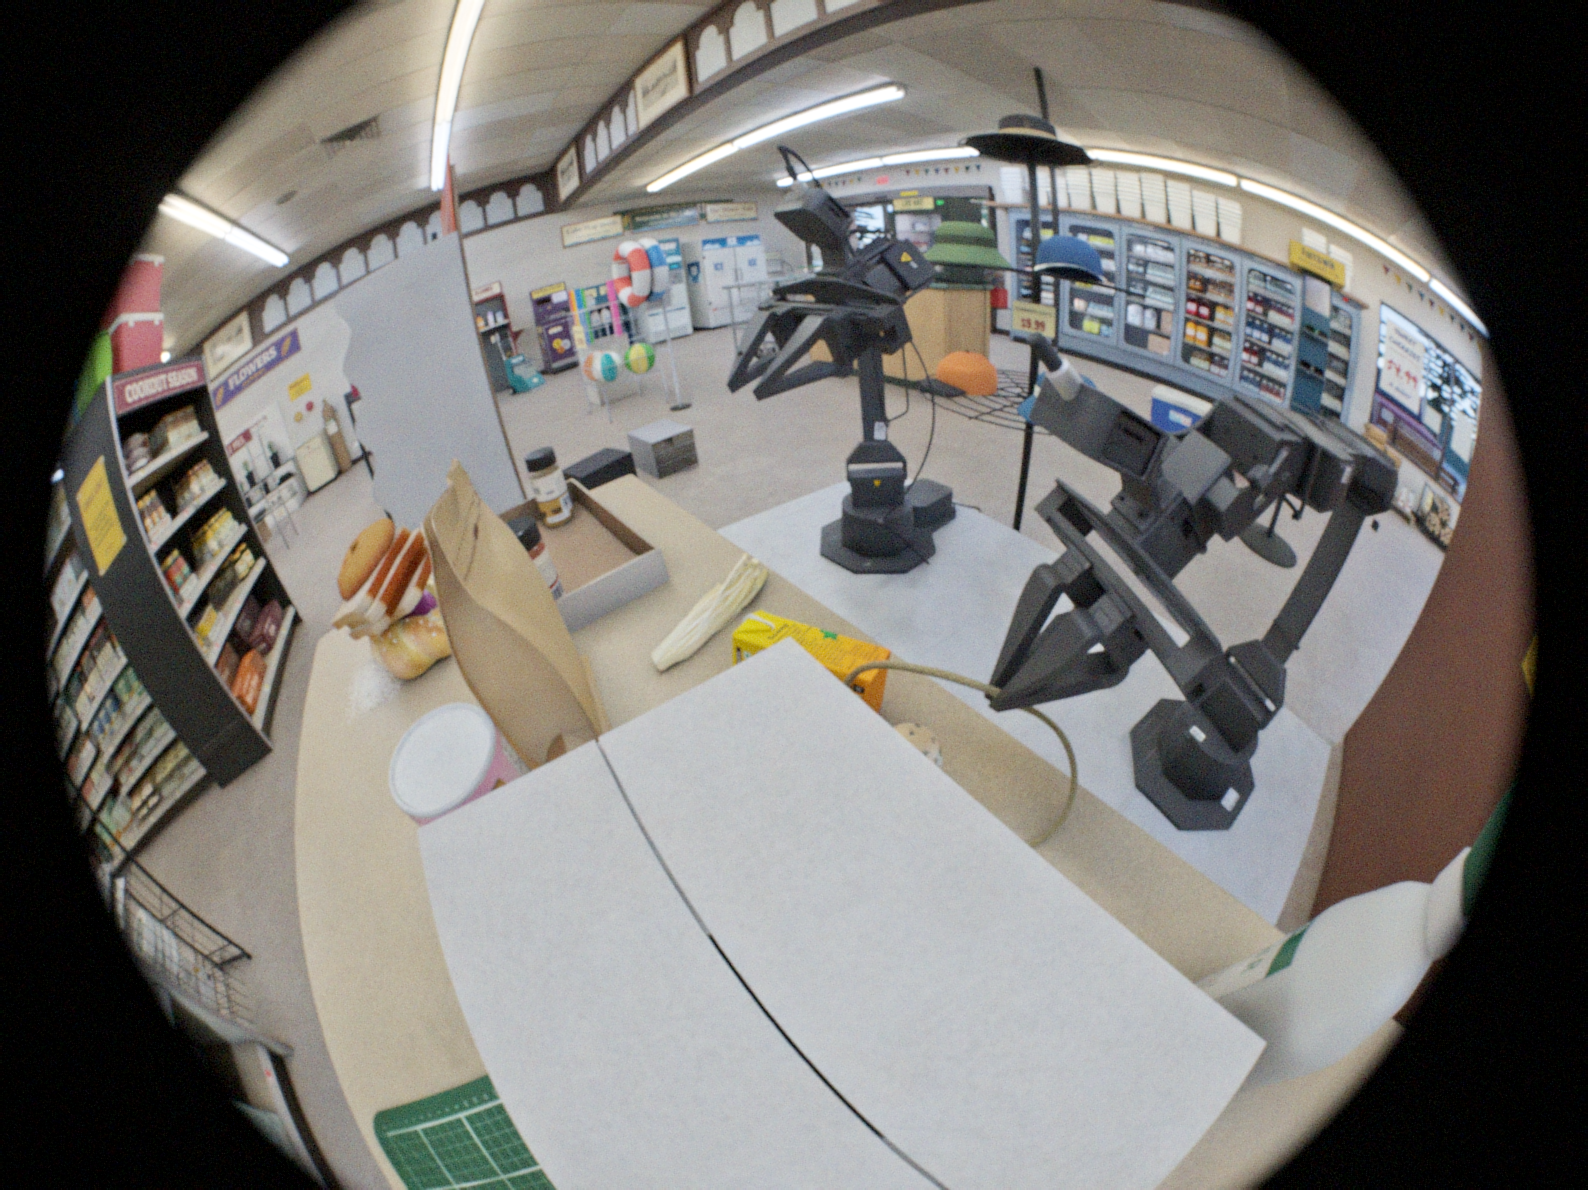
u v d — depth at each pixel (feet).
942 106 8.585
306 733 1.195
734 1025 0.376
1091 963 0.367
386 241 12.993
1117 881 0.747
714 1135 0.268
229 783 3.345
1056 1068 0.279
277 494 13.509
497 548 0.986
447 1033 0.542
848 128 11.643
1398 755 1.419
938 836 0.535
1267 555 5.335
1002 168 13.361
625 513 2.148
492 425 2.336
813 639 1.148
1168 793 1.429
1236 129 2.980
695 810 0.595
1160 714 1.717
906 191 18.612
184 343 5.464
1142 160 7.966
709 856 0.543
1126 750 1.655
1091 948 0.381
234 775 3.425
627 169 13.751
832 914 0.475
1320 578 0.945
